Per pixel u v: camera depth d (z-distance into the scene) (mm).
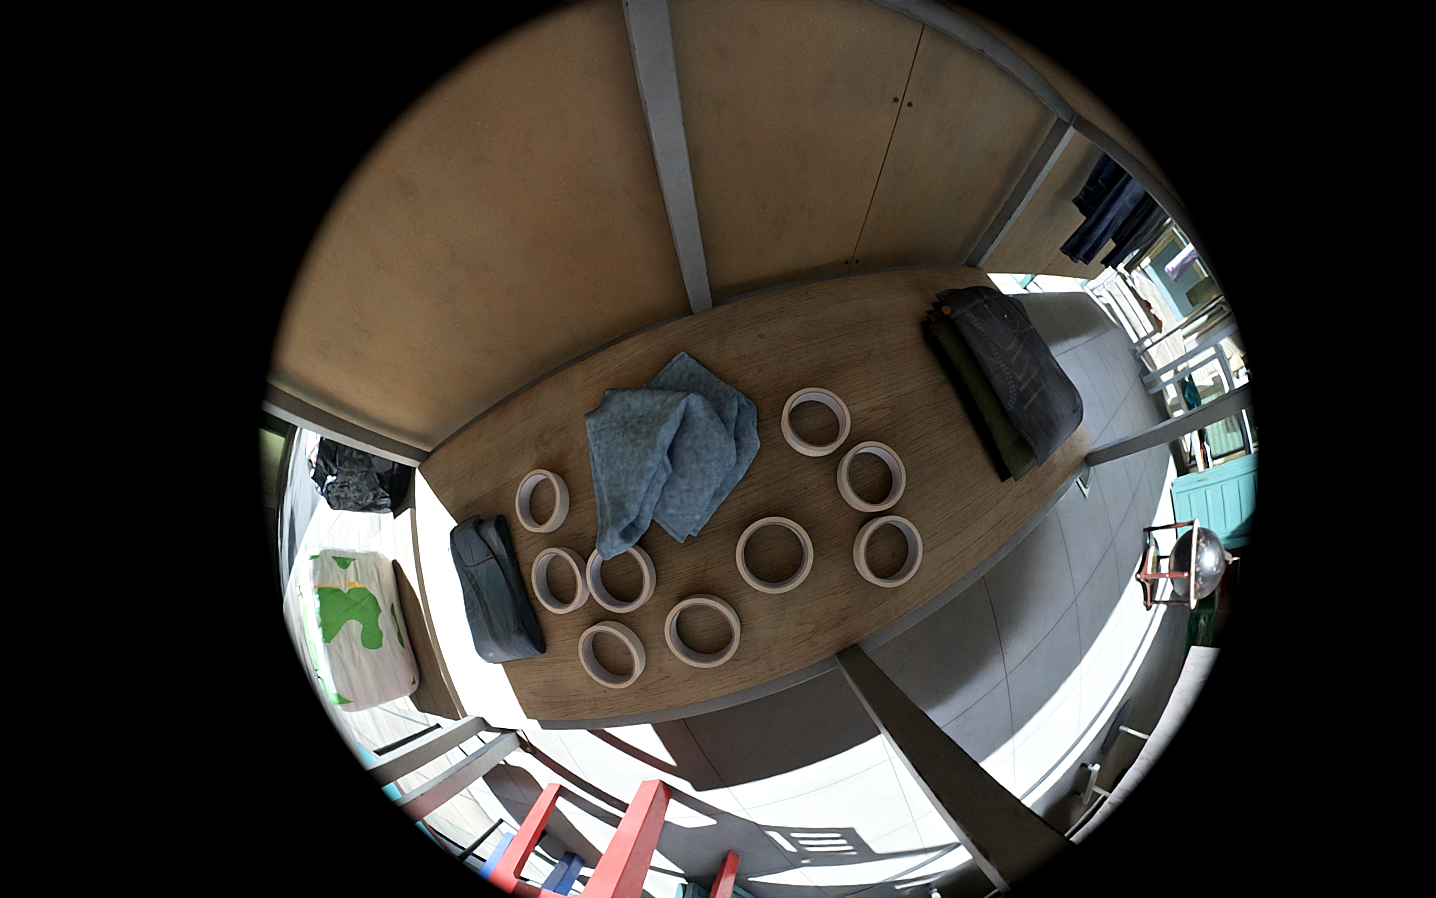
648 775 392
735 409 360
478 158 95
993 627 494
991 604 510
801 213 363
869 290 460
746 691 306
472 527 298
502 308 291
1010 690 435
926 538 347
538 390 400
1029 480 369
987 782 58
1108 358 778
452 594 299
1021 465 336
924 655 487
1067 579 511
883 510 357
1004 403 332
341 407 151
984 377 358
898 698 178
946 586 328
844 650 309
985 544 342
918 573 334
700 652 307
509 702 257
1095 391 701
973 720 421
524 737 380
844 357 416
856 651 294
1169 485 586
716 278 450
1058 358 725
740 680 298
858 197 347
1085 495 572
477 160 96
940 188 331
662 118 138
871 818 341
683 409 333
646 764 403
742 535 324
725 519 353
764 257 438
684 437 342
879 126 212
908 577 311
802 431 384
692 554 341
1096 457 366
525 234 218
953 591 339
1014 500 360
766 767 414
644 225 298
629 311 438
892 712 164
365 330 129
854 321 437
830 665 316
